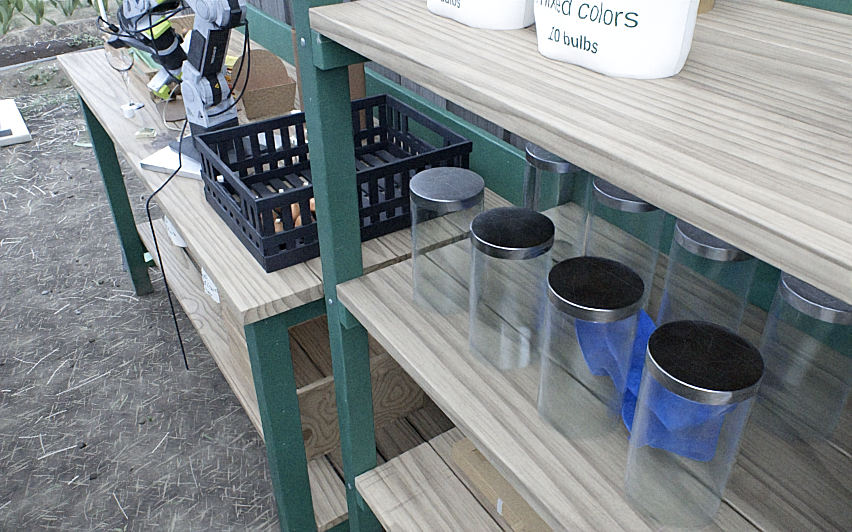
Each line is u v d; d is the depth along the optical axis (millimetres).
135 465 1863
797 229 367
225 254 1182
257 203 1064
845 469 693
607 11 550
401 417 1661
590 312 640
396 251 1186
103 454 1896
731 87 548
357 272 976
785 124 485
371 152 1493
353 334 1023
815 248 354
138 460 1877
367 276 980
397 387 1606
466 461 1162
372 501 1126
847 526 639
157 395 2081
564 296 654
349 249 950
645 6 536
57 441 1936
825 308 637
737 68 586
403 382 1610
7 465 1869
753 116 498
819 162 434
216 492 1787
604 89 548
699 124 487
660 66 560
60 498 1778
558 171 904
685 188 411
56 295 2510
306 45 805
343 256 950
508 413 758
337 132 861
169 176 1431
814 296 651
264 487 1798
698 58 610
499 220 774
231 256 1177
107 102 1786
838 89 540
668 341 598
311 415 1495
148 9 1383
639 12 539
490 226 763
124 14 1431
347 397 1075
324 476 1522
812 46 633
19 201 3104
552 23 605
